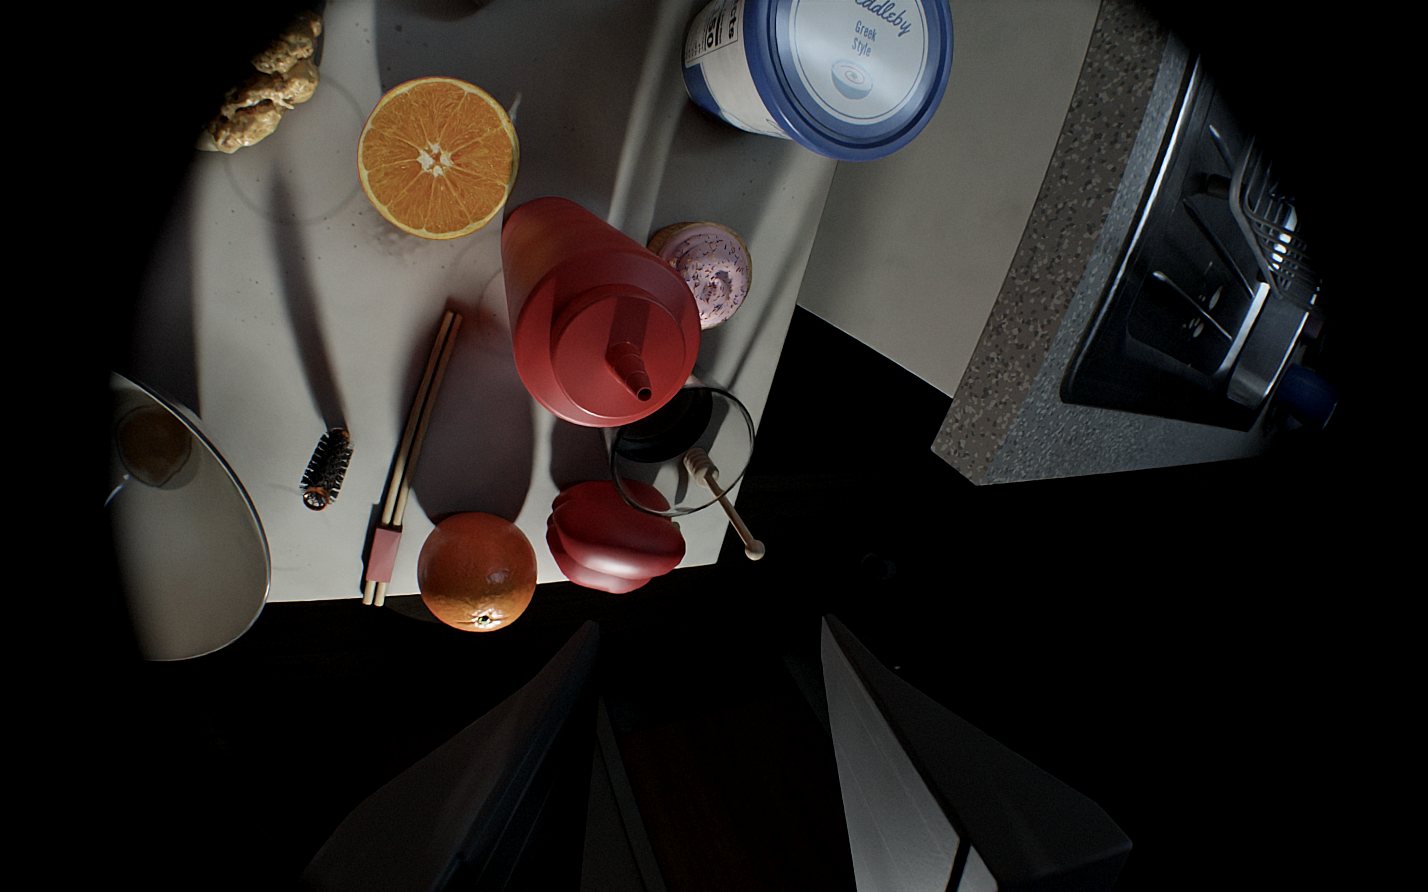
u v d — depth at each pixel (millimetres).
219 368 203
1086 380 233
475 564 270
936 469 1879
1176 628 1763
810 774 1691
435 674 1380
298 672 1152
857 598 2186
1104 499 2099
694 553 437
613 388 132
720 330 326
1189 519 1742
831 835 1494
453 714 1515
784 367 1298
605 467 348
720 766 1649
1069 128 184
